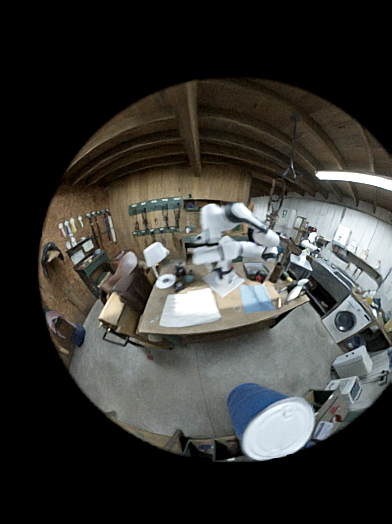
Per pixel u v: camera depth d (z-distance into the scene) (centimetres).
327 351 75.6
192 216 193.8
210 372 67.2
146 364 50.4
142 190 112.7
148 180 105.0
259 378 63.8
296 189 170.8
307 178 94.3
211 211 35.6
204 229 37.3
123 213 119.3
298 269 227.0
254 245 67.2
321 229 165.8
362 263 79.8
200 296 65.2
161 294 61.2
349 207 81.0
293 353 87.0
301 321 131.6
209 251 40.5
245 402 24.6
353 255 98.3
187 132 22.0
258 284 87.6
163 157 72.7
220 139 48.6
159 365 56.8
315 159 46.4
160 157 70.2
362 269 80.2
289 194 233.8
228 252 41.3
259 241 51.4
